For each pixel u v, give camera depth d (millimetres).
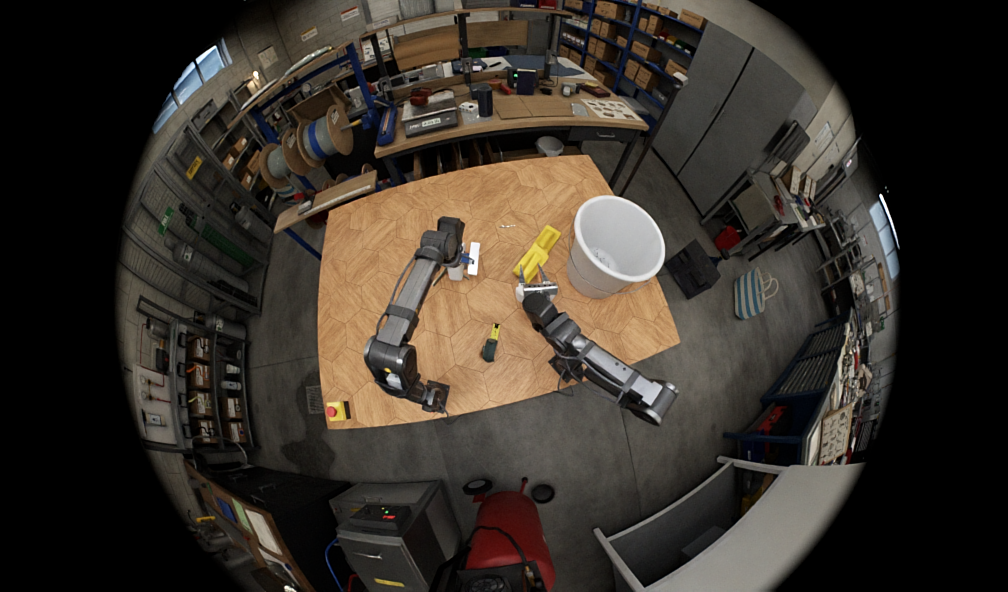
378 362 368
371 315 821
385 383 431
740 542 308
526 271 772
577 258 711
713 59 842
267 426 1238
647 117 2527
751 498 775
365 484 1138
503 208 983
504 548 565
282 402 1338
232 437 886
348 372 747
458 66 1340
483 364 775
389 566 482
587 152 2245
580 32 2828
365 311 825
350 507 808
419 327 811
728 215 2014
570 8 2113
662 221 1961
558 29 2845
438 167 1300
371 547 512
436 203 992
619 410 1427
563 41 2957
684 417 1385
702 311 1667
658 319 832
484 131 1060
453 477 1271
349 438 1311
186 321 655
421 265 472
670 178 2199
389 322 398
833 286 1565
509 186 1028
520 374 766
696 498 956
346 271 880
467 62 1047
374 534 561
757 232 1292
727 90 946
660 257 609
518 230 946
